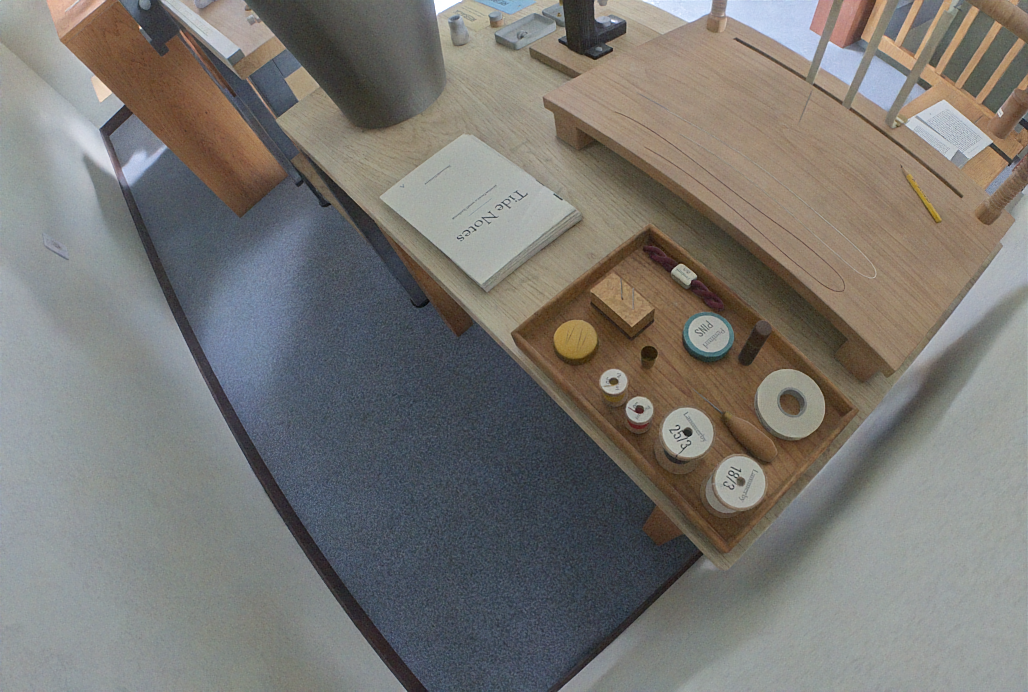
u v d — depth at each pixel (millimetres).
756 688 291
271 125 1079
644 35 549
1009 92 2860
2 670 304
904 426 502
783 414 440
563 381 441
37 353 613
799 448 446
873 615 242
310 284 1416
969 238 423
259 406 1344
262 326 1397
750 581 549
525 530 1250
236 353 1384
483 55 574
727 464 382
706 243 495
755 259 490
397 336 1362
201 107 1059
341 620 1105
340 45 398
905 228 425
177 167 1606
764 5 1647
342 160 543
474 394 1319
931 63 3221
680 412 391
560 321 476
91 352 792
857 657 221
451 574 1236
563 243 500
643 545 1234
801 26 1612
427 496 1274
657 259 475
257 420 1335
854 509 431
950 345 601
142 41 774
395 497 1276
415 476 1284
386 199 505
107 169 1489
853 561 332
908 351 400
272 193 1513
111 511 618
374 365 1348
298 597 1008
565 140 524
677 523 456
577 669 1113
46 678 350
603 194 511
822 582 352
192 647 612
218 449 1119
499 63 568
